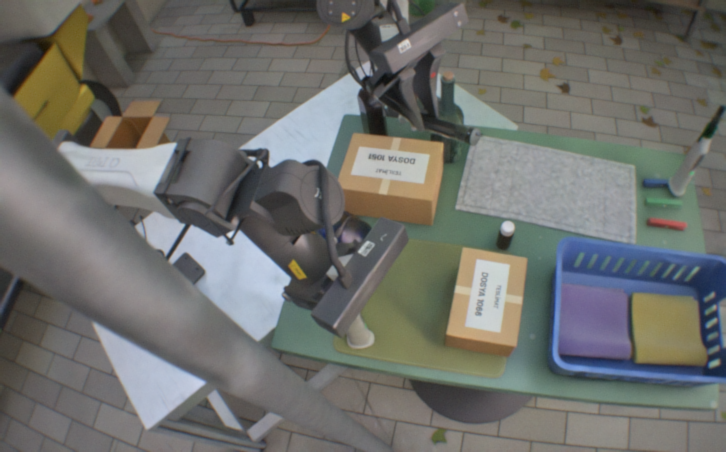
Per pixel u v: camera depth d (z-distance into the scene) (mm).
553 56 2017
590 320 662
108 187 440
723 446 1104
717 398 581
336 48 2184
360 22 516
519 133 882
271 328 821
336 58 2143
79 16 1495
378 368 678
